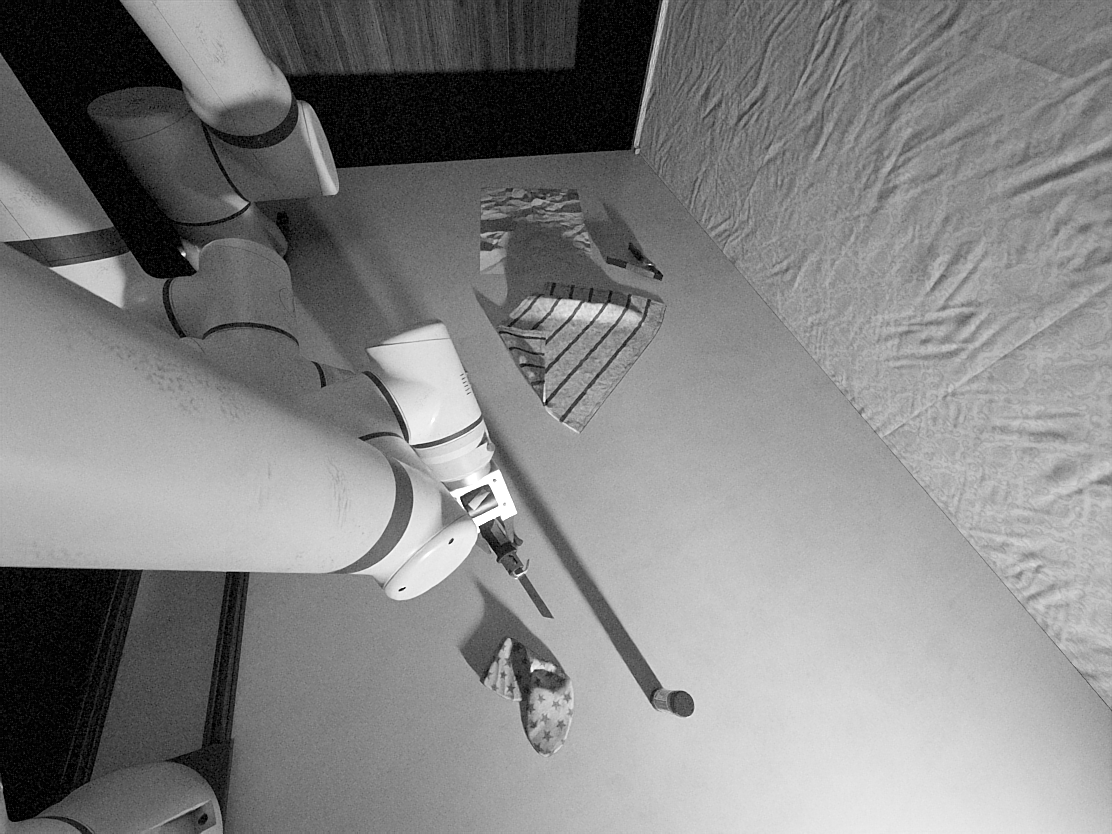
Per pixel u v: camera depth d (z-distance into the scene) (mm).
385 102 1948
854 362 788
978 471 629
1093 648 545
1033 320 534
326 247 981
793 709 517
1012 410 574
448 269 966
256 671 501
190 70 557
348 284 912
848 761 491
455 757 468
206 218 770
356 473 239
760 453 732
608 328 882
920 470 712
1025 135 506
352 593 558
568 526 632
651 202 1205
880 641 569
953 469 662
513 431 723
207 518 159
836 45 698
